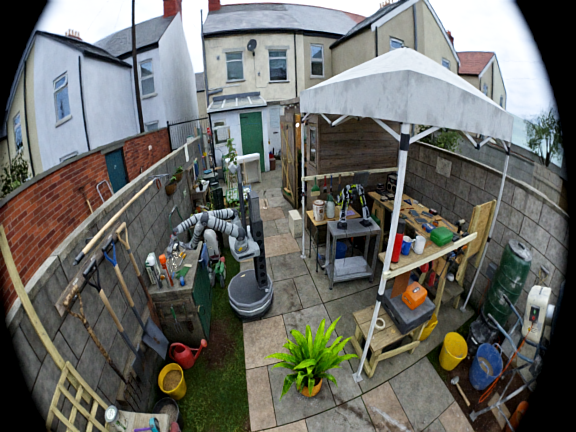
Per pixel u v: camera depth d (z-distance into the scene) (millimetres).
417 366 1708
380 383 1669
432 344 1861
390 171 3619
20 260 1144
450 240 1385
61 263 744
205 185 4275
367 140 3303
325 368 1642
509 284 1269
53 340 562
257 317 2464
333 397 1646
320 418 1499
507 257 1329
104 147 3411
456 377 1403
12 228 1029
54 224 1932
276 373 1901
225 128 5543
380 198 3045
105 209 1263
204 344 1887
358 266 2808
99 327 1001
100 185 3293
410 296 1641
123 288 1303
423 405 1364
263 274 2501
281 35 8254
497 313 1404
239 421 1502
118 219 1452
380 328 1675
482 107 1017
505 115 1121
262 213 5051
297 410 1580
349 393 1651
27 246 1312
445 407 1258
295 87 9250
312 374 1571
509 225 1516
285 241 3962
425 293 1628
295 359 1590
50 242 1812
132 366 1170
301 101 2605
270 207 5319
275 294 2843
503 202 1591
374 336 1643
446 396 1339
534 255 1129
